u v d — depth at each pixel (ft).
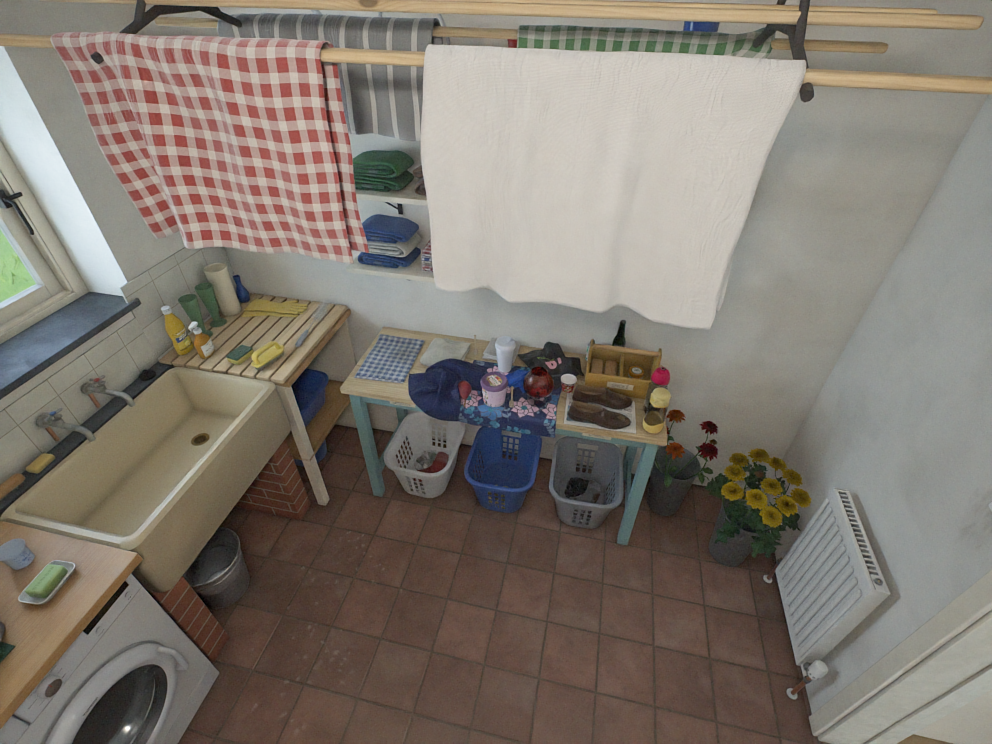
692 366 7.557
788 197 5.818
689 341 7.299
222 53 2.235
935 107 5.014
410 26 2.986
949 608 4.352
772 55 5.037
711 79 1.895
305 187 2.556
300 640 6.949
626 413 6.785
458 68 2.072
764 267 6.387
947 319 4.974
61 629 4.217
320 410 8.741
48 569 4.499
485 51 2.042
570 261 2.491
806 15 2.014
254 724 6.178
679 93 1.950
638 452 8.940
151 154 2.556
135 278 6.574
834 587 5.684
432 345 7.801
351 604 7.346
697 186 2.126
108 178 6.054
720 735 6.143
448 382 7.072
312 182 2.540
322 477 9.151
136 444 6.515
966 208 4.938
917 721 5.222
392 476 9.186
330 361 9.086
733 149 2.023
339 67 3.187
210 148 2.573
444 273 2.707
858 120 5.217
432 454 9.387
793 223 5.983
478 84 2.099
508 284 2.628
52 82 5.308
